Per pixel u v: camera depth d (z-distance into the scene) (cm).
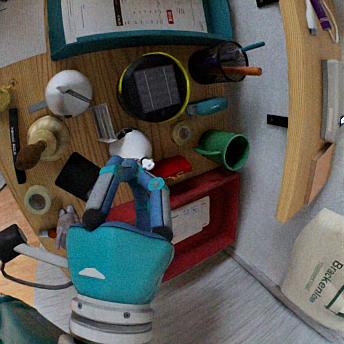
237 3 27.4
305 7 9.4
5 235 8.3
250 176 46.8
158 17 26.4
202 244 55.7
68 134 27.5
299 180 17.5
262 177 42.8
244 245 58.5
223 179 41.4
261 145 39.9
